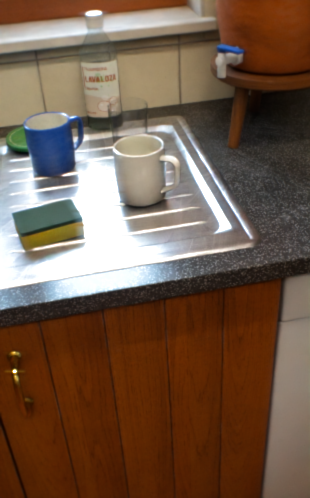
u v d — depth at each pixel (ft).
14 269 2.642
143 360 2.870
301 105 4.080
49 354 2.716
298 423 3.495
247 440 3.441
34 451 3.092
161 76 4.086
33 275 2.589
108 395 2.962
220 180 3.219
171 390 3.042
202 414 3.211
